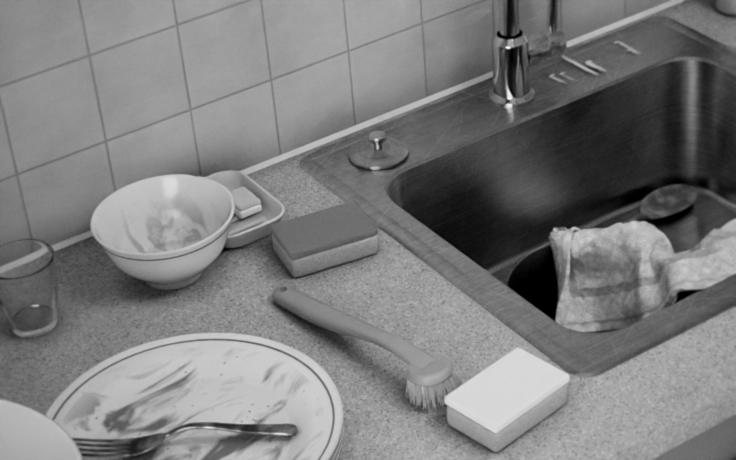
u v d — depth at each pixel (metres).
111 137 1.748
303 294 1.633
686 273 1.749
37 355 1.612
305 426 1.445
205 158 1.826
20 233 1.736
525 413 1.445
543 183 1.962
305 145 1.895
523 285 1.827
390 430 1.476
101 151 1.749
